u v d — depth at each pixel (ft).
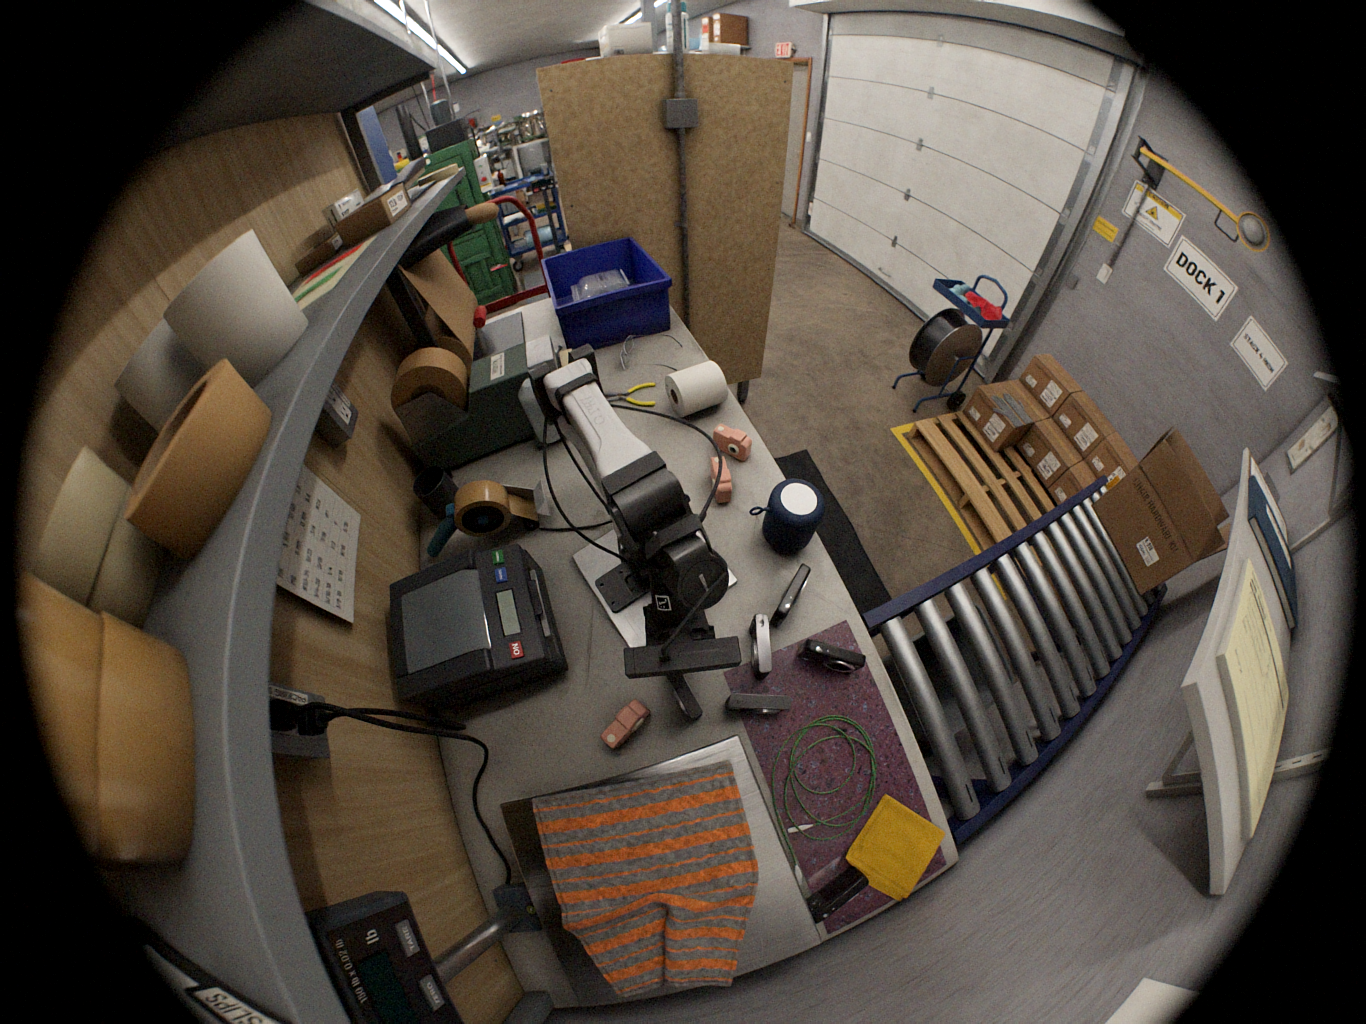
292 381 0.505
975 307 4.676
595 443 1.394
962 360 5.870
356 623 1.525
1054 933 0.548
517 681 1.875
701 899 1.247
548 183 7.569
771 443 6.395
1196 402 2.475
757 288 4.632
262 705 0.292
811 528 2.021
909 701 3.091
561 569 2.317
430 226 1.876
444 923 1.080
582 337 3.095
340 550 1.479
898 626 2.127
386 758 1.368
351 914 0.506
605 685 2.009
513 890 1.365
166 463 0.223
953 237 6.128
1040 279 4.623
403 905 0.703
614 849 1.410
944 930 0.985
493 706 1.952
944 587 2.262
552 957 1.297
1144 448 3.923
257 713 0.278
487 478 2.658
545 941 1.344
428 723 1.845
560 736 1.886
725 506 2.474
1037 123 2.372
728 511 2.458
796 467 6.106
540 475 2.642
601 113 2.151
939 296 7.542
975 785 1.929
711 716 1.924
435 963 0.673
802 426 6.564
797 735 1.853
